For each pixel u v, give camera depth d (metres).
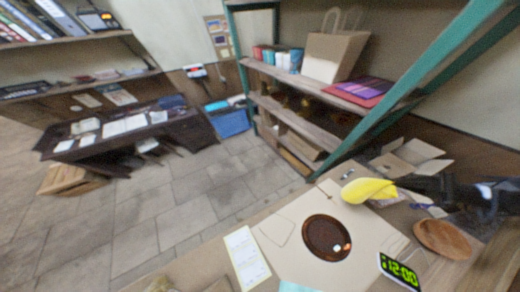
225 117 1.812
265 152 1.967
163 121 1.388
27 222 1.459
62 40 0.898
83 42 1.068
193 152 1.964
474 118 0.567
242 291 0.496
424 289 0.475
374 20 0.633
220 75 1.782
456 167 0.708
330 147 0.870
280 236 0.606
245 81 1.308
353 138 0.637
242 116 1.958
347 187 0.592
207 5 1.230
